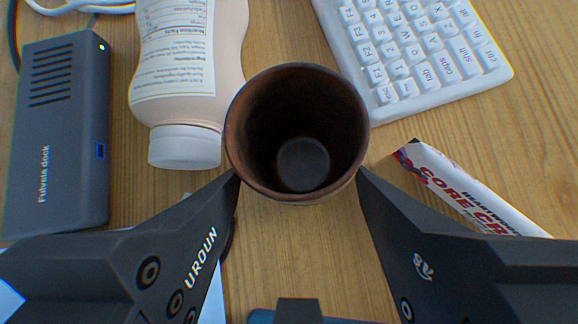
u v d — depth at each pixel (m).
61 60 0.215
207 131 0.171
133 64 0.240
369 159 0.192
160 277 0.067
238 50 0.194
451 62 0.180
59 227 0.179
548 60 0.194
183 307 0.079
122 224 0.203
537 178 0.175
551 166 0.176
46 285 0.054
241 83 0.180
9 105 0.246
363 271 0.174
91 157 0.195
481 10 0.211
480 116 0.190
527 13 0.205
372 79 0.181
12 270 0.051
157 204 0.204
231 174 0.113
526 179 0.176
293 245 0.184
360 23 0.193
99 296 0.056
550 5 0.205
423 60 0.186
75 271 0.051
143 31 0.186
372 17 0.194
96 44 0.225
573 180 0.172
